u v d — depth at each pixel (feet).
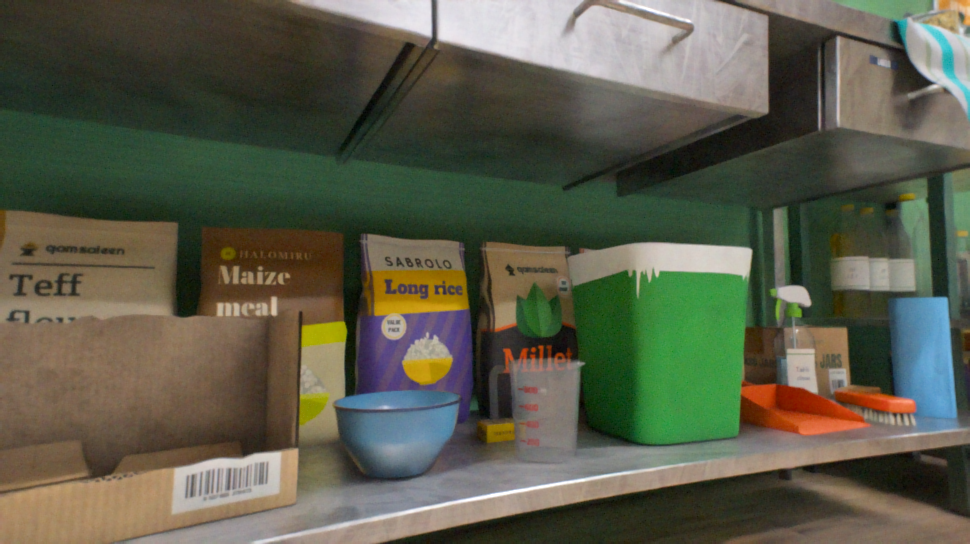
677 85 2.494
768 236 5.453
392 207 3.923
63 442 2.389
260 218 3.537
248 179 3.521
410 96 2.554
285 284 2.985
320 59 2.210
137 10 1.921
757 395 3.917
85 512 1.769
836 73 3.013
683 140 3.204
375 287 3.228
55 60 2.309
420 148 3.320
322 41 2.072
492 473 2.369
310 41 2.074
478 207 4.231
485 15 2.070
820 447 2.949
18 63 2.352
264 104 2.674
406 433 2.227
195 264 3.369
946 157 3.788
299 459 2.694
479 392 3.688
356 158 3.531
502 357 3.549
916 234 6.804
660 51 2.458
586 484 2.288
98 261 2.708
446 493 2.116
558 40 2.214
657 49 2.450
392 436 2.217
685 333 2.896
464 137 3.121
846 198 6.160
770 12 2.789
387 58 2.192
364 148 3.324
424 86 2.445
